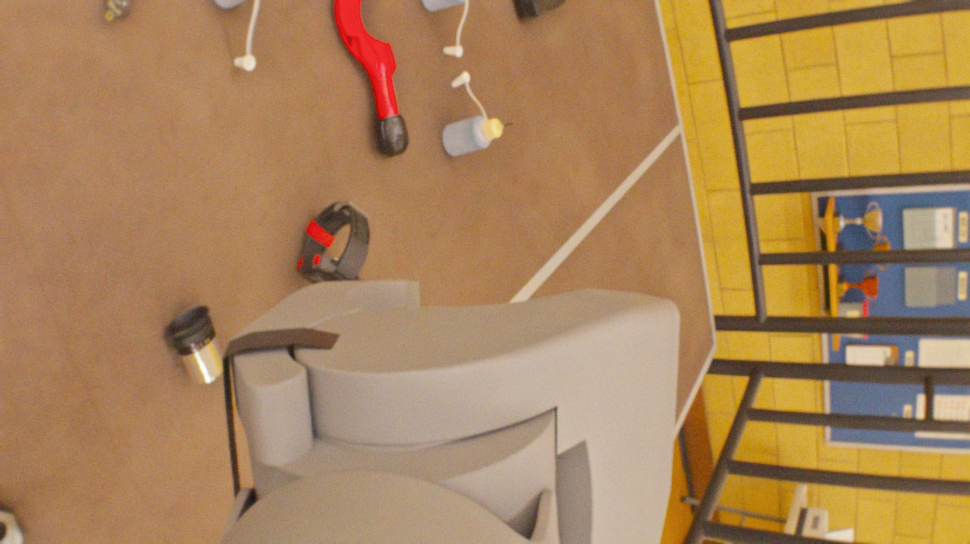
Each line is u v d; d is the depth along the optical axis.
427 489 0.091
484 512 0.093
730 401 3.205
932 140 2.146
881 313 2.528
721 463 1.170
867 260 1.204
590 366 0.130
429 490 0.091
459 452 0.108
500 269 0.797
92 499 0.393
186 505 0.457
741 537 1.010
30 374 0.362
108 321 0.412
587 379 0.129
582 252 0.963
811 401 2.922
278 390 0.102
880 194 2.345
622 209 1.076
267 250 0.529
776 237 2.715
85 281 0.398
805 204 2.576
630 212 1.102
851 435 2.837
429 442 0.109
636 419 0.146
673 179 1.271
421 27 0.685
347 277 0.525
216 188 0.489
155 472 0.437
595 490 0.136
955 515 2.642
